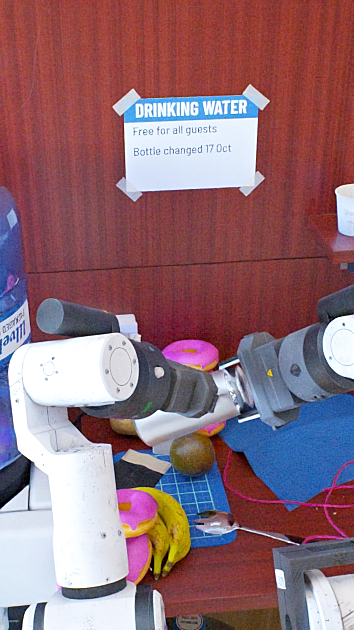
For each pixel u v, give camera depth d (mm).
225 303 1457
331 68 1276
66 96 1252
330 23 1242
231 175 1341
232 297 1453
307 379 955
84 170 1311
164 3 1202
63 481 794
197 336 1484
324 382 942
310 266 1440
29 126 1268
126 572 811
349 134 1331
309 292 1465
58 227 1353
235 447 1435
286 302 1470
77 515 790
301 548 524
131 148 1301
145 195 1343
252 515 1290
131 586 815
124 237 1375
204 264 1416
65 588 802
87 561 786
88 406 867
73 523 791
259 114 1298
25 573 1170
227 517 1273
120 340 796
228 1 1211
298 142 1328
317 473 1375
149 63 1242
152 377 871
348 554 503
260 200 1369
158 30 1220
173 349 1442
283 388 1008
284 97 1290
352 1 1230
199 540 1240
